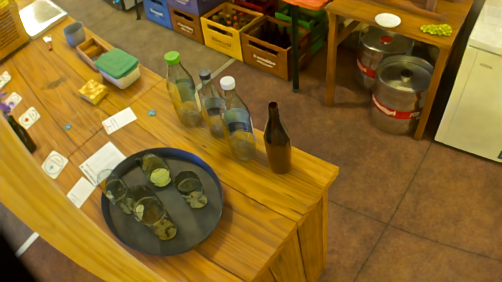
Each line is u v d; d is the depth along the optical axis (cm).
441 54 185.0
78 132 92.4
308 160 99.2
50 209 21.9
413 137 229.0
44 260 109.1
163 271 63.4
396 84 217.3
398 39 255.9
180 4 274.0
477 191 195.4
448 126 211.7
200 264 67.7
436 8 195.8
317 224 104.1
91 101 103.2
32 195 19.8
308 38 267.8
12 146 17.9
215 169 92.4
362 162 210.0
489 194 193.5
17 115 89.9
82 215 26.4
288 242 84.6
